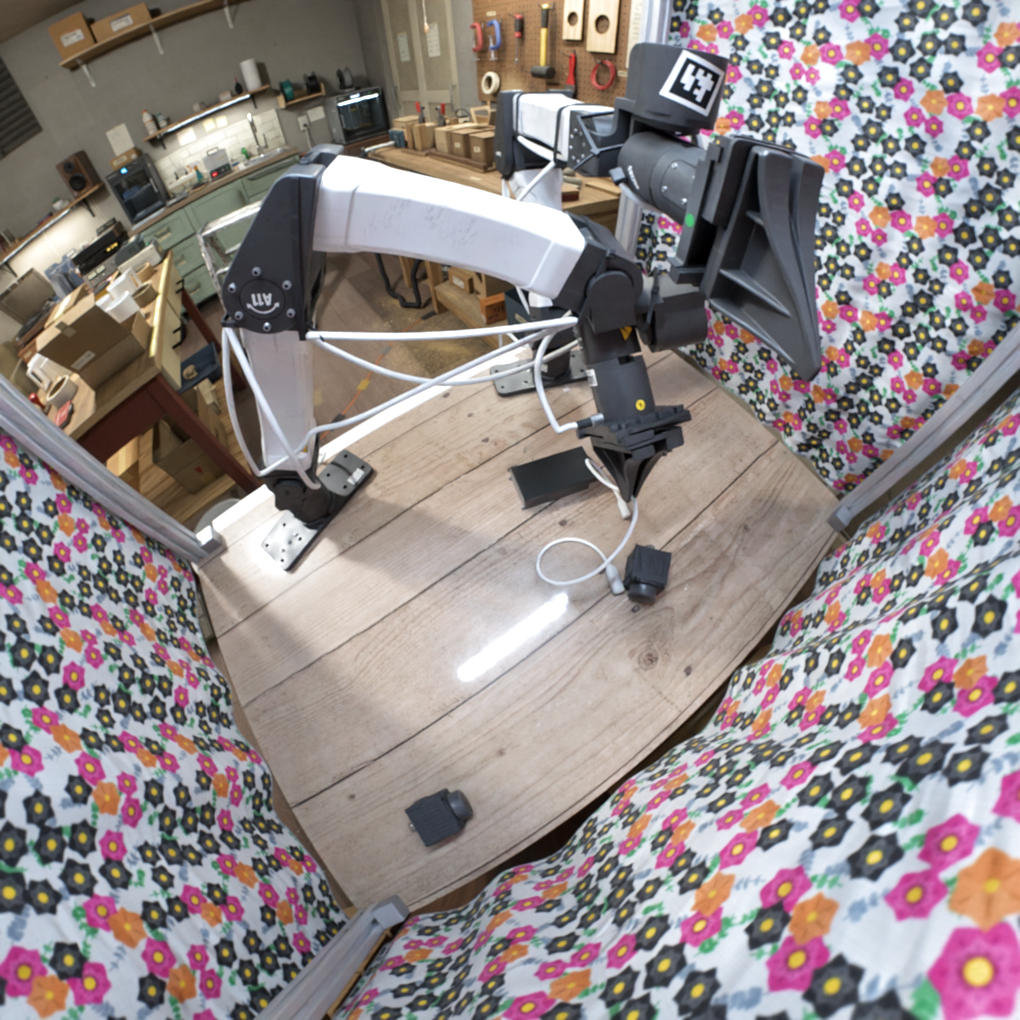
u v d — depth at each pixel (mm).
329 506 532
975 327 235
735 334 564
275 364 293
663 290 304
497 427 612
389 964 203
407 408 642
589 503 545
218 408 1356
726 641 446
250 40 1266
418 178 207
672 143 184
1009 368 202
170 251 1116
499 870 584
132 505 370
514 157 397
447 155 1137
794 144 290
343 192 183
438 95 1634
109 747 192
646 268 642
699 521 526
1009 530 139
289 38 1398
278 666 444
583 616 472
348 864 328
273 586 496
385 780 382
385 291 2197
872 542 370
